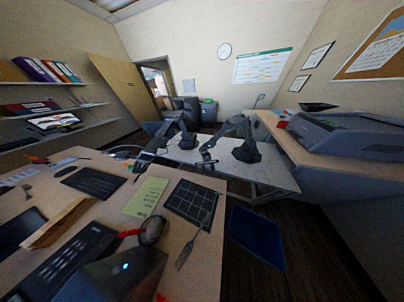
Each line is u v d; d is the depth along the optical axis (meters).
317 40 1.104
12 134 1.085
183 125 0.632
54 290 0.213
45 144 1.300
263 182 0.470
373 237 0.504
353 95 0.691
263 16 1.241
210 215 0.370
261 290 0.518
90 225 0.357
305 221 0.758
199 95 2.312
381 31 0.602
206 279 0.251
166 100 4.060
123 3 1.362
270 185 0.461
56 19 1.219
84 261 0.254
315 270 0.562
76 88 1.474
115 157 0.329
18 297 0.219
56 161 0.755
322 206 0.758
